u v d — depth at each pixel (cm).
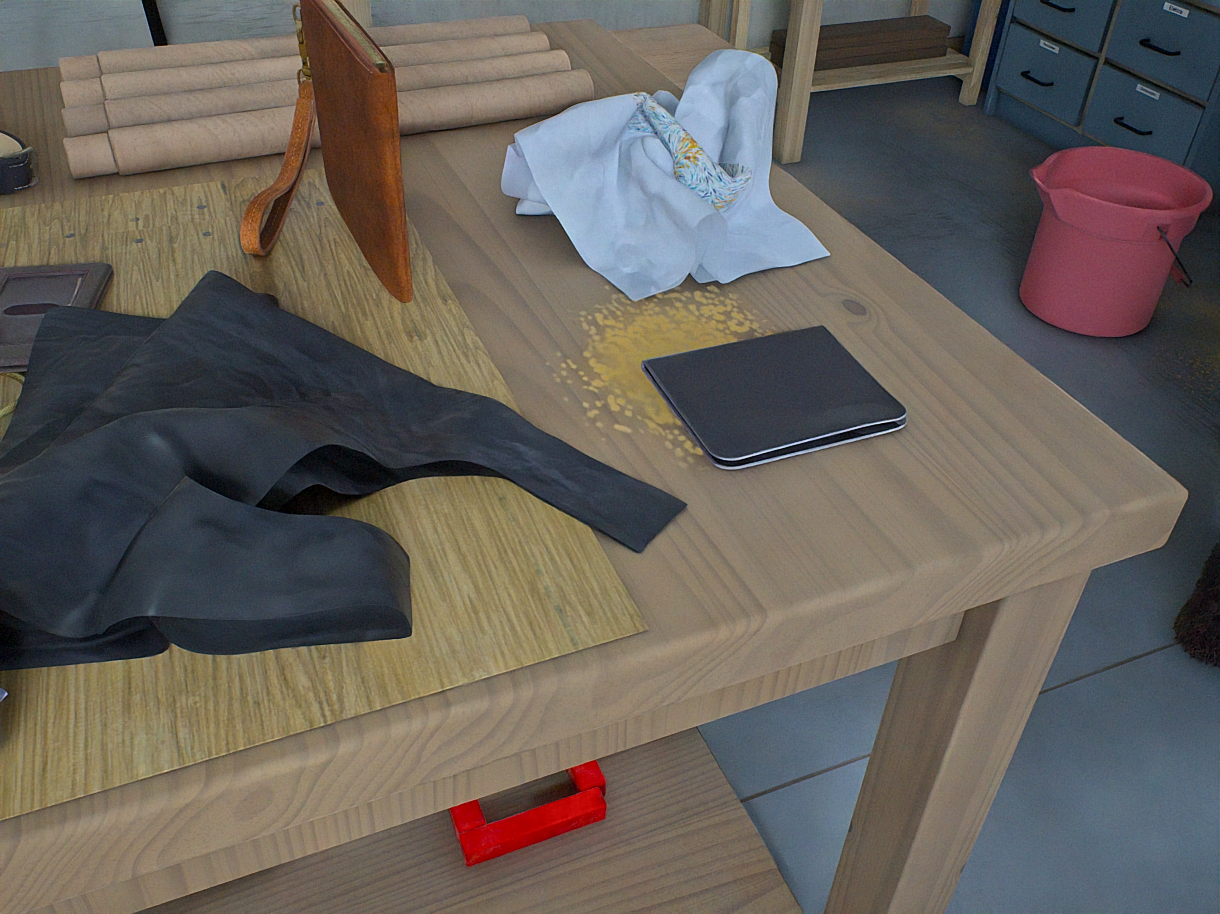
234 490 44.5
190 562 40.6
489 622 44.4
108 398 52.1
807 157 298.3
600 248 68.9
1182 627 160.1
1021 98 313.3
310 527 43.0
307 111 73.9
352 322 62.3
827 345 61.0
